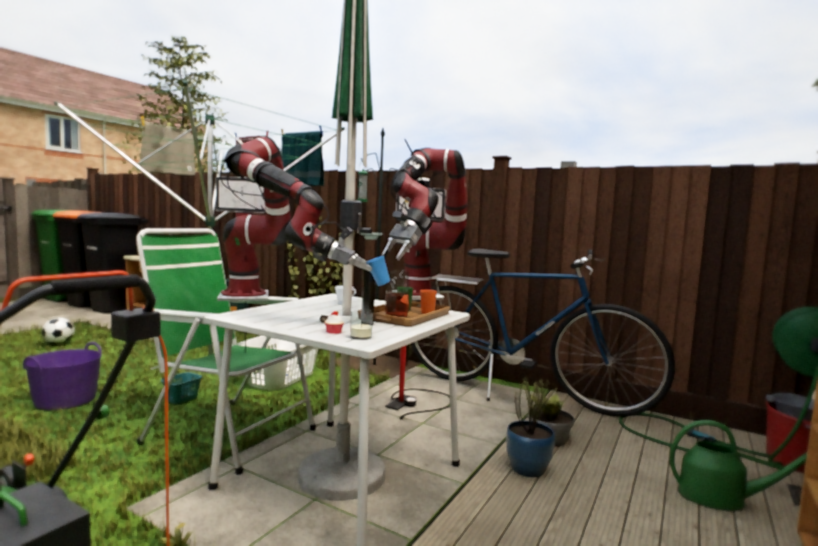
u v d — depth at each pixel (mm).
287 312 2075
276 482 2079
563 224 3268
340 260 1766
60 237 5381
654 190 2978
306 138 3818
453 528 1817
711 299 2864
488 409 2981
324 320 1894
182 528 1627
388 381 3411
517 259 3444
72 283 1027
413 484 2105
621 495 2087
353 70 1909
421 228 1925
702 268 2883
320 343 1628
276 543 1694
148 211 5572
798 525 1870
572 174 3211
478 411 2943
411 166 2074
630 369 3113
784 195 2660
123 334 1222
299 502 1940
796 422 2284
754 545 1791
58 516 1404
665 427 2822
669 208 2946
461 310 3683
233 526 1775
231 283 2332
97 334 4243
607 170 3101
